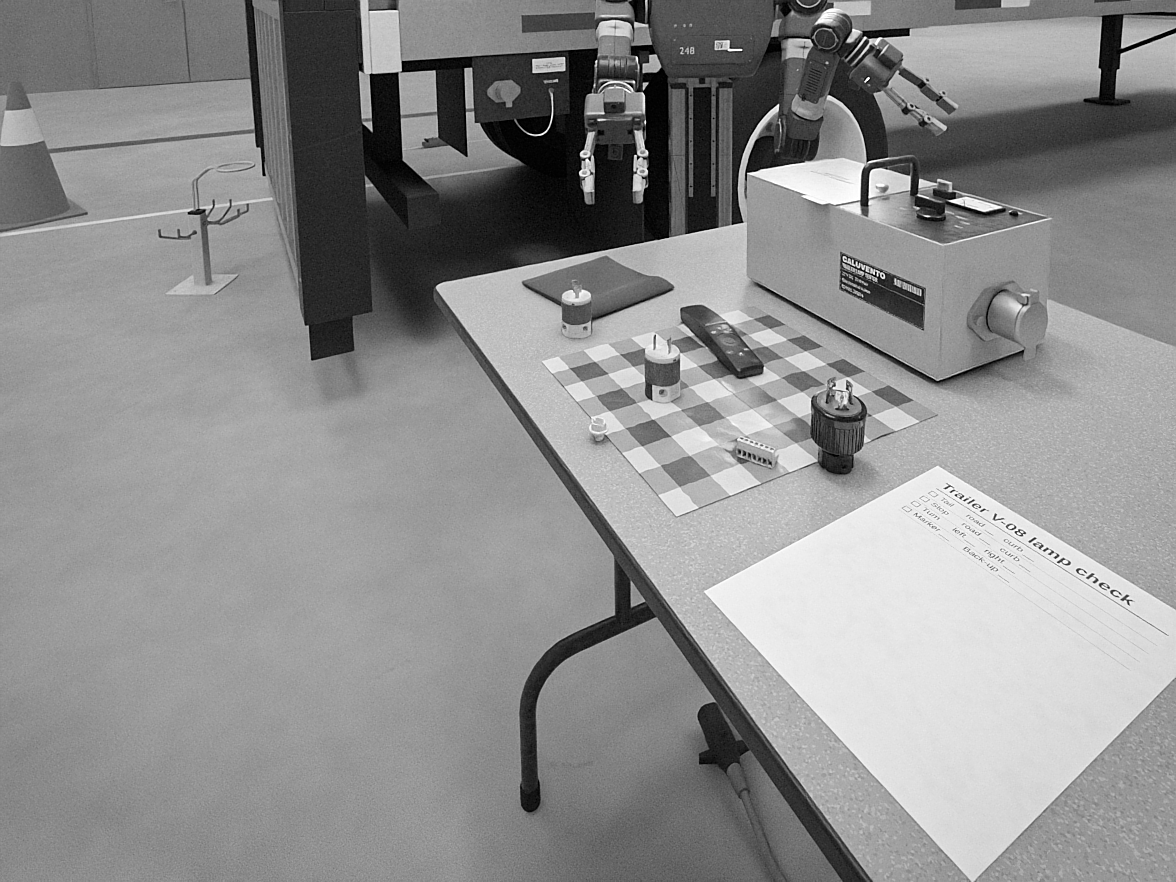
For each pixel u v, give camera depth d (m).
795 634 0.532
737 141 2.613
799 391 0.839
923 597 0.562
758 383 0.858
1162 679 0.494
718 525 0.640
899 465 0.713
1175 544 0.610
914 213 0.931
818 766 0.444
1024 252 0.888
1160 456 0.719
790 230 1.045
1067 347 0.929
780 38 1.817
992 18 3.113
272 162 3.661
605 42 1.688
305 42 1.940
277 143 3.132
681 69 1.795
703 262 1.225
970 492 0.674
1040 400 0.816
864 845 0.404
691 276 1.169
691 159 2.004
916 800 0.425
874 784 0.434
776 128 1.767
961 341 0.853
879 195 1.001
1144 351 0.916
